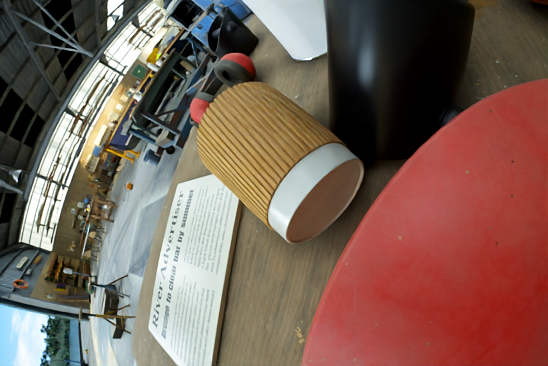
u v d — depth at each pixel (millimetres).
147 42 11116
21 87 3615
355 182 136
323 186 109
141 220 2907
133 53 10533
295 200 102
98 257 5806
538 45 58
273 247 188
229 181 142
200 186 308
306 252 164
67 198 8214
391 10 66
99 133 9497
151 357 259
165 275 292
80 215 8794
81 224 8605
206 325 194
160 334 249
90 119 8372
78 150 8047
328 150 107
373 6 70
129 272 2622
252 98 140
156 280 309
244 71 293
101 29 7057
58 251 7618
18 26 2026
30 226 6538
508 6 75
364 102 114
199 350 186
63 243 7901
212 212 261
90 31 6203
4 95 2875
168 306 257
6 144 3846
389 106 104
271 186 111
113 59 8786
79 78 3486
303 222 123
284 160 109
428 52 72
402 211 54
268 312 163
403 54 79
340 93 129
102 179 9819
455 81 81
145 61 11098
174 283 266
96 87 8647
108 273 3805
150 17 10310
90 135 9106
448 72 77
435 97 89
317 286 146
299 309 147
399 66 85
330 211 140
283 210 108
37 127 5721
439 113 97
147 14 10601
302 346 131
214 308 196
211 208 265
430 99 91
